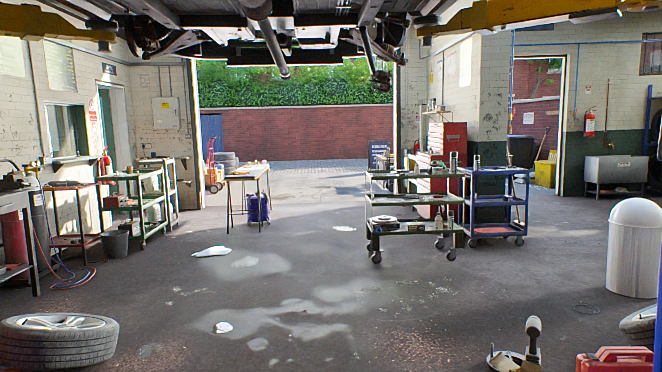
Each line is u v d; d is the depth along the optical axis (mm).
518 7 1716
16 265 3714
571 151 7778
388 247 4977
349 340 2882
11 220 3983
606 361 2030
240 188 9947
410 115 7569
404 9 2001
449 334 2933
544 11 1666
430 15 1936
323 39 2570
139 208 5034
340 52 3248
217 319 3250
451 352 2708
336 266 4364
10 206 3496
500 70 5102
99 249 5233
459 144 5376
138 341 2960
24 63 4699
